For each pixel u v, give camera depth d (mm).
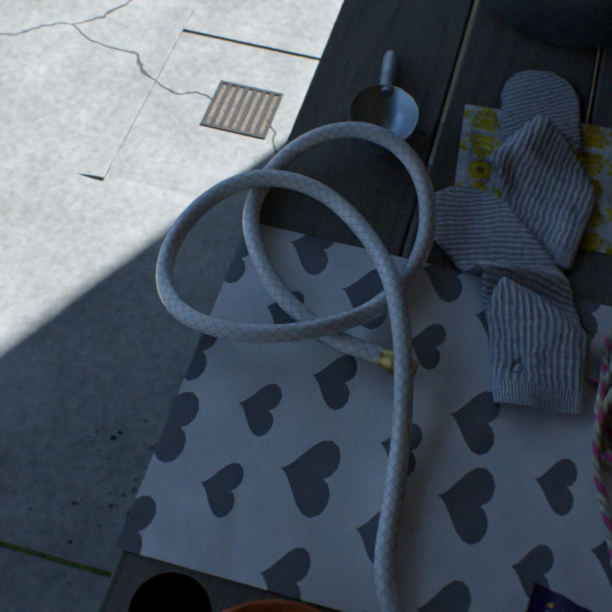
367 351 813
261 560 728
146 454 1697
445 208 917
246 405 800
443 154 964
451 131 982
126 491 1657
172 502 751
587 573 732
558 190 934
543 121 957
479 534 746
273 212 915
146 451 1700
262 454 776
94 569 1582
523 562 735
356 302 860
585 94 1019
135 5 2346
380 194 933
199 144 2102
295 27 2324
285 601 596
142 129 2120
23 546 1598
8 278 1891
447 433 792
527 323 826
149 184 2036
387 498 744
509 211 912
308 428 790
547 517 755
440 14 1081
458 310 860
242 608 592
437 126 993
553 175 936
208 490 757
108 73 2214
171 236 890
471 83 1022
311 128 977
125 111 2142
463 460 780
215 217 1994
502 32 1068
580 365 817
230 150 2096
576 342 818
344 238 901
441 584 723
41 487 1656
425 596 718
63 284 1888
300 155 930
